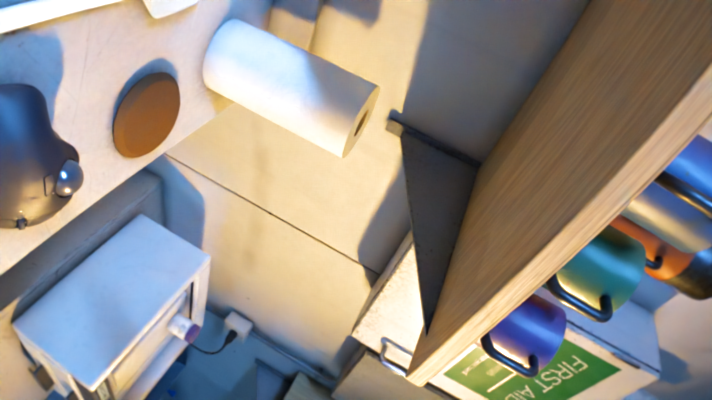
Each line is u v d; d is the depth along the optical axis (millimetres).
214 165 990
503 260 332
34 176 323
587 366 642
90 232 943
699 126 185
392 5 602
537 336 398
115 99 449
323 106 533
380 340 853
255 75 550
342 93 529
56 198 352
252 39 557
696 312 647
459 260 478
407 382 983
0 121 297
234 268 1219
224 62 558
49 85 358
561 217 263
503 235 366
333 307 1110
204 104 630
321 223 942
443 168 655
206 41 551
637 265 327
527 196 357
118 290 913
